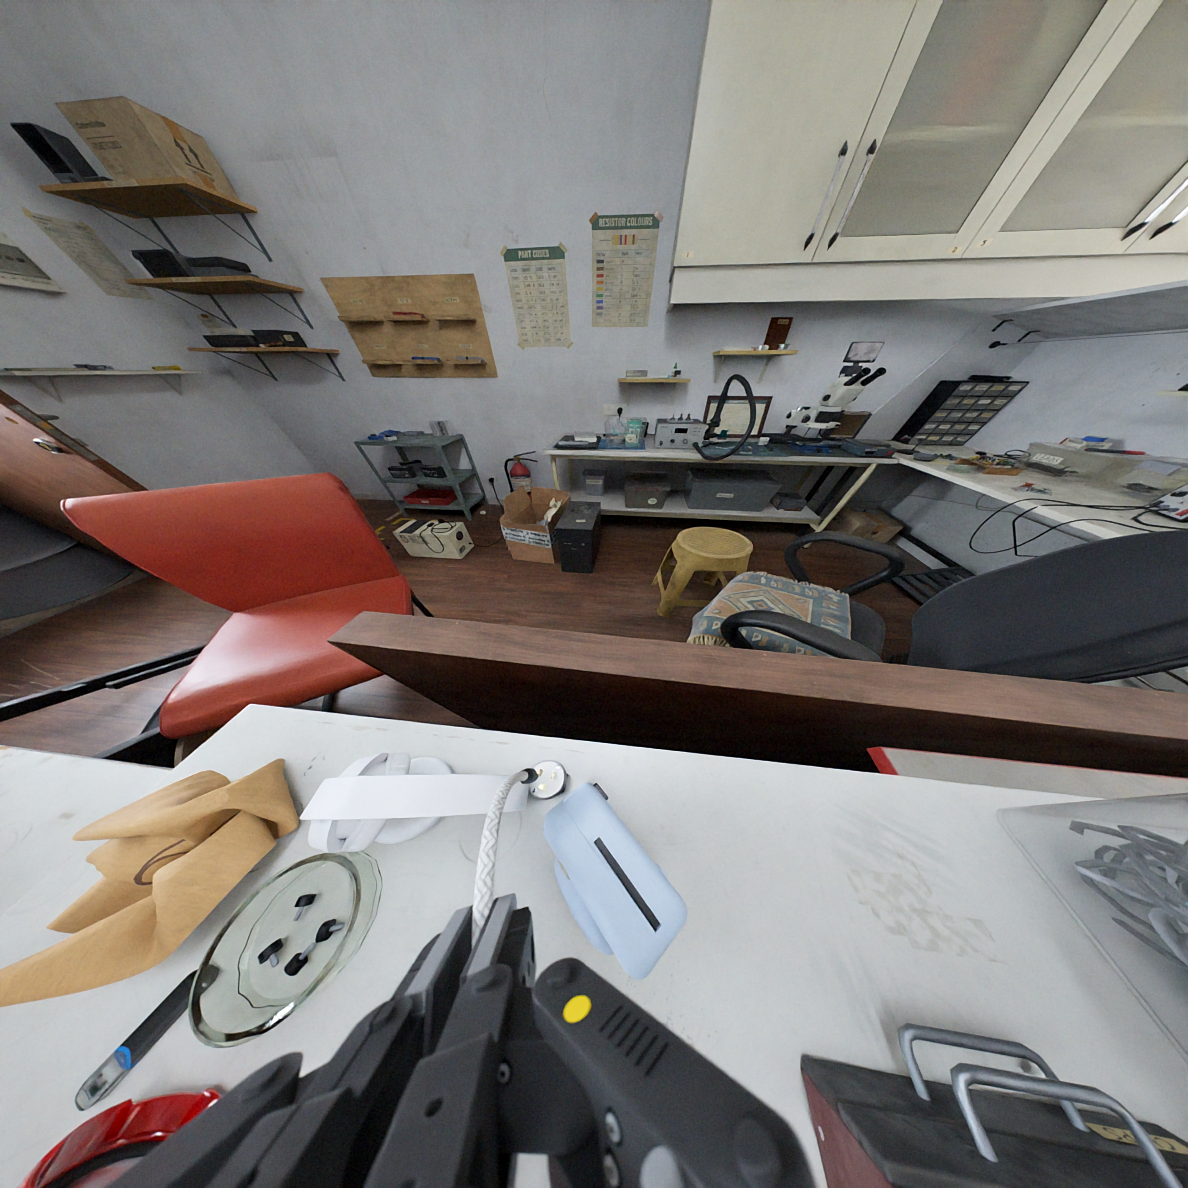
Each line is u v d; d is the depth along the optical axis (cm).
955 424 163.6
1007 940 22.2
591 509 169.9
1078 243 100.6
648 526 222.5
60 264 131.8
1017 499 98.2
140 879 23.5
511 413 193.6
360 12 95.1
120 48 104.3
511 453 217.1
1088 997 20.2
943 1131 14.6
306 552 85.3
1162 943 22.1
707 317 145.8
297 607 87.9
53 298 131.1
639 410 184.0
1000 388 143.1
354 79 104.5
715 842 26.7
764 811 28.6
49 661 119.5
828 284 115.9
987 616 57.9
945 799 29.4
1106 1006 19.9
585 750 33.2
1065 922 22.9
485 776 20.9
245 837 24.6
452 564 179.0
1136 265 104.6
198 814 24.1
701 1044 18.7
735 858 25.9
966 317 136.7
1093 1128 15.7
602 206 121.6
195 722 60.7
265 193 128.0
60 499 118.0
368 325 161.7
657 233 125.7
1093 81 79.3
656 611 144.6
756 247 108.5
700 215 103.9
